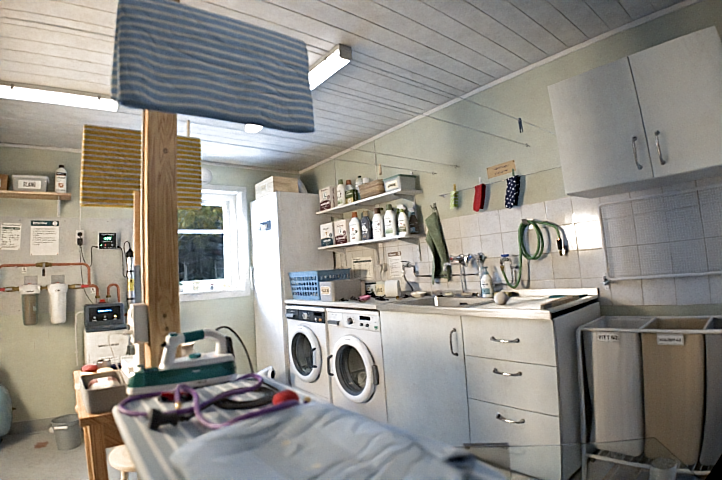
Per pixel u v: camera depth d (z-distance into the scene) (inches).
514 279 92.62
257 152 143.96
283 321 134.10
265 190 148.72
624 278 71.53
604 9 67.25
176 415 26.52
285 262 137.74
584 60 79.28
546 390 62.77
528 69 89.49
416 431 86.02
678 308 64.67
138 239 48.36
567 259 82.47
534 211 88.93
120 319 114.11
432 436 82.24
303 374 121.78
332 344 113.11
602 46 76.03
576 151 68.79
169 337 38.37
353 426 22.68
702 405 49.45
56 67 74.66
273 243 140.39
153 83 31.76
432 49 81.40
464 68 90.39
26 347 106.94
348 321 105.53
